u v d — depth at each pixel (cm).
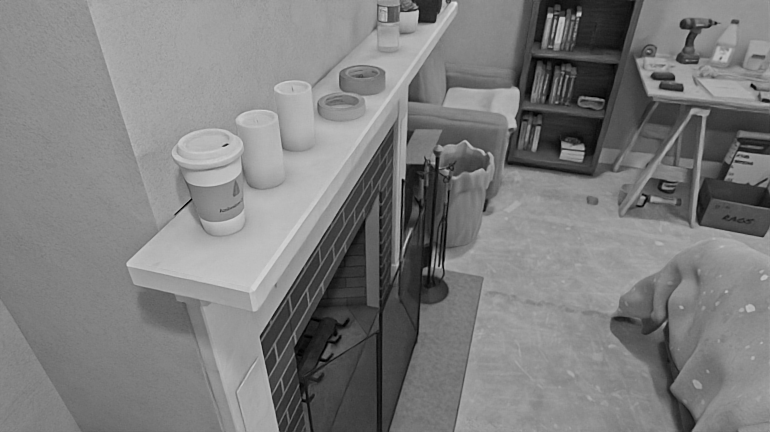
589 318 243.1
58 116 70.0
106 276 88.4
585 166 339.7
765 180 319.2
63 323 101.9
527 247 286.5
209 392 101.2
